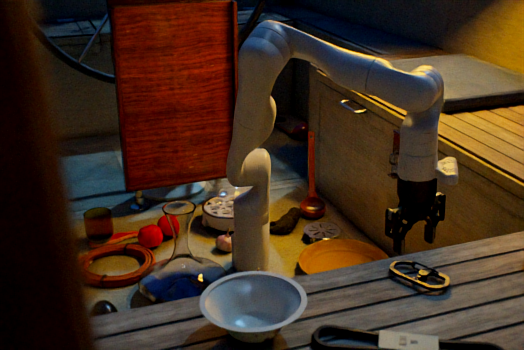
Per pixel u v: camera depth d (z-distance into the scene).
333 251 1.879
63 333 0.096
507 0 2.042
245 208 1.700
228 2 1.955
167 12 1.906
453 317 0.875
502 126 1.576
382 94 1.240
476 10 2.176
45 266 0.091
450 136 1.514
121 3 1.875
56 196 0.089
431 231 1.372
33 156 0.086
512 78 1.788
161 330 0.853
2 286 0.090
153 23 1.903
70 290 0.095
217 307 0.838
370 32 2.628
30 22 0.082
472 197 1.469
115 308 1.545
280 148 2.647
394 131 1.695
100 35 2.656
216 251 1.895
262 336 0.800
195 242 1.944
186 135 2.059
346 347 0.803
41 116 0.085
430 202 1.338
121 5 1.873
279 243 1.936
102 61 2.694
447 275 0.970
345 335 0.842
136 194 2.142
